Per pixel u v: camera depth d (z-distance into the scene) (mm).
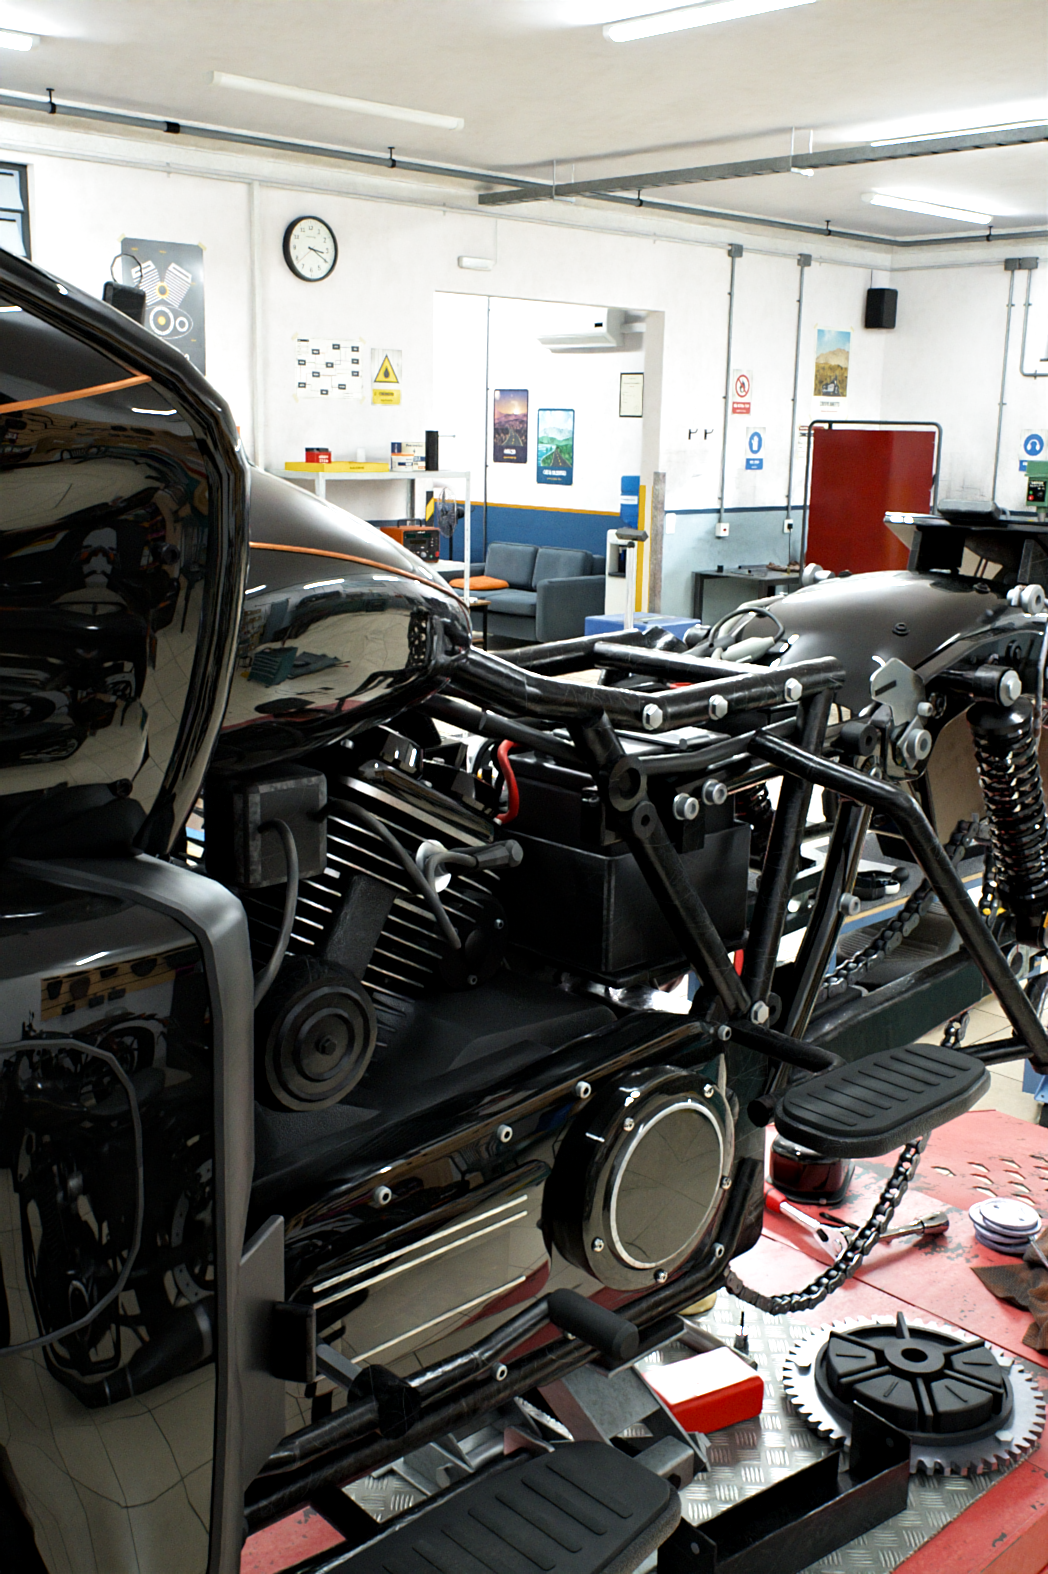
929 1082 1232
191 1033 604
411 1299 1092
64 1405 598
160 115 6928
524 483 12956
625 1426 1368
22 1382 587
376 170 7852
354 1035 1045
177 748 629
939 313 10743
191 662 617
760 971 1393
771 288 10131
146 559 587
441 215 8212
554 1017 1303
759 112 6567
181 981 599
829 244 10429
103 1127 585
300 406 7813
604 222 9010
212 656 618
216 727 633
